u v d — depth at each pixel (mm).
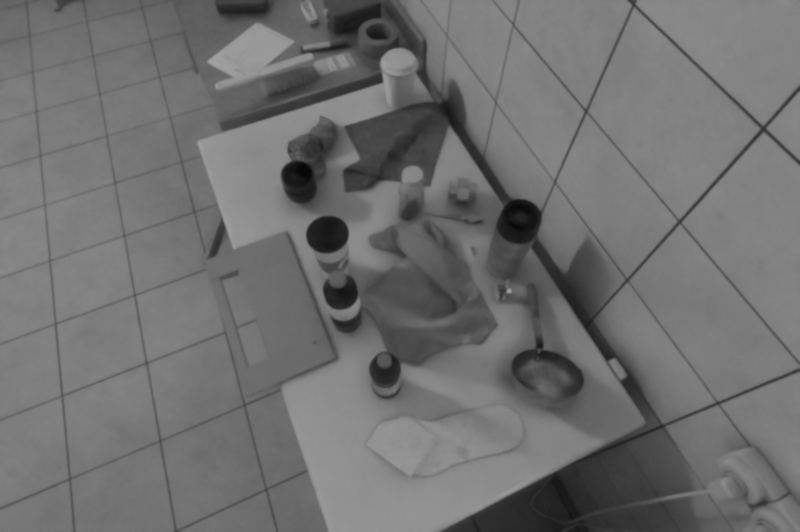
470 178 1241
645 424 1066
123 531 1613
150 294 2012
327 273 1064
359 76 1408
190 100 2522
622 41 741
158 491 1670
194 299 2004
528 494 1677
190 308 1985
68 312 1972
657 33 679
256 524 1627
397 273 1074
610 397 987
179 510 1644
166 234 2147
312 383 995
